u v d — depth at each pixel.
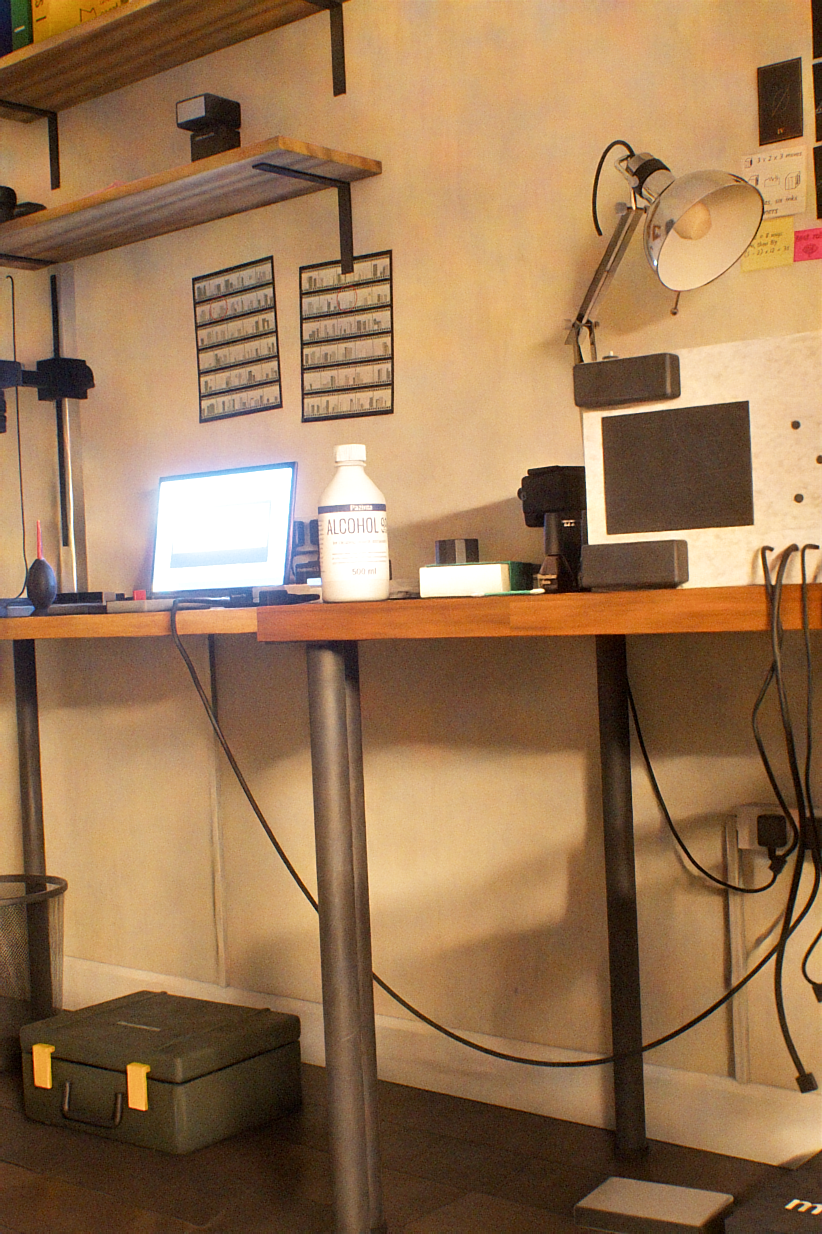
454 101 2.359
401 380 2.448
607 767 2.113
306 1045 2.621
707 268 1.939
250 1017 2.384
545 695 2.293
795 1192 1.784
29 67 2.719
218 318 2.708
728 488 1.357
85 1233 1.938
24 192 3.053
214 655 2.747
